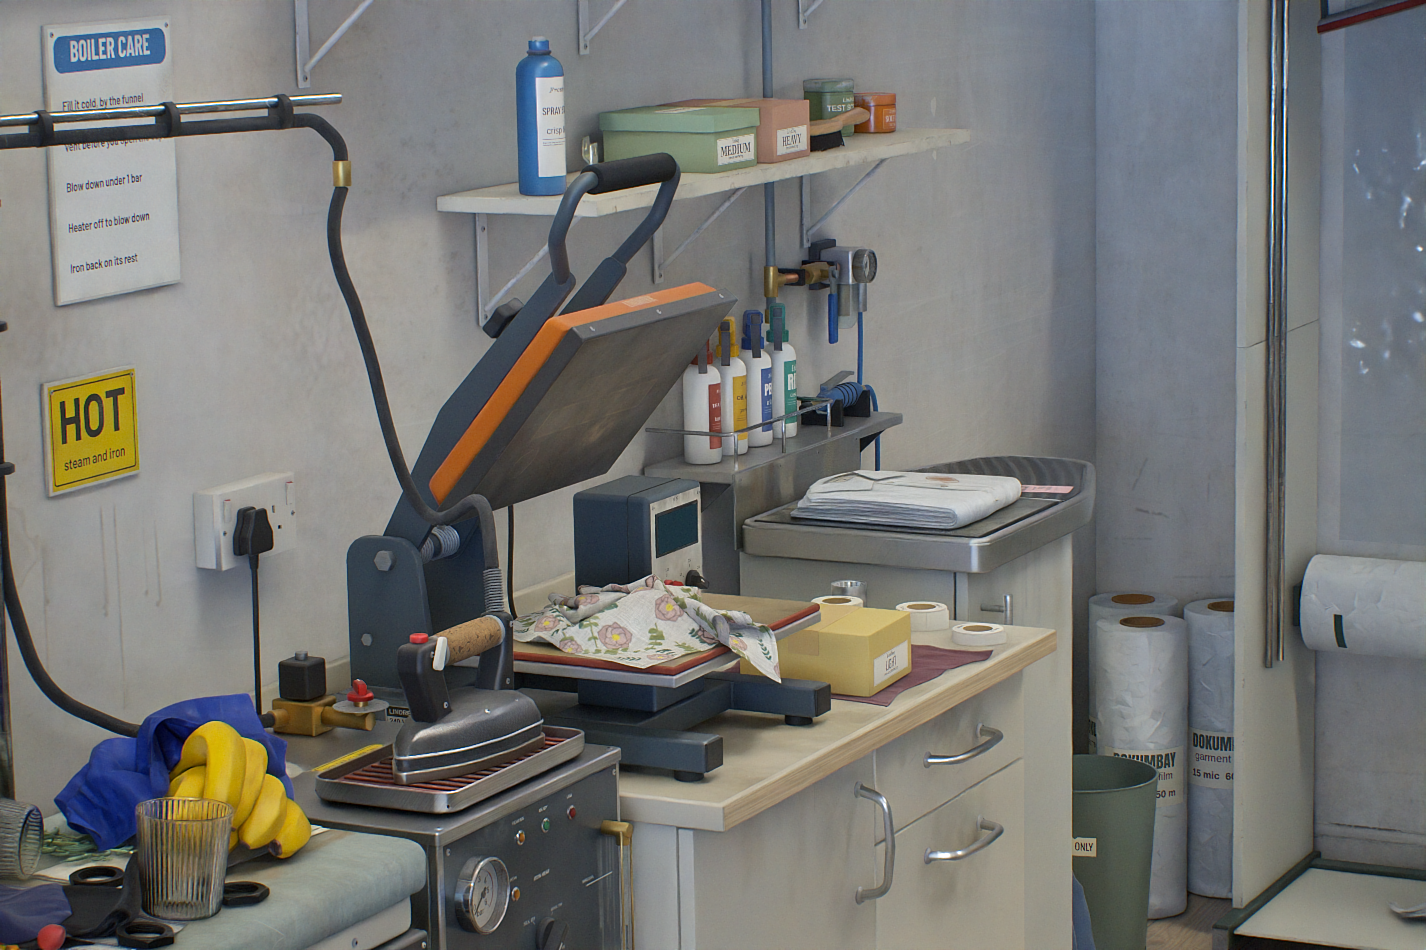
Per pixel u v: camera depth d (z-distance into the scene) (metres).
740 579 4.807
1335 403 6.124
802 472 4.941
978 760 4.439
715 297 4.031
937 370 5.693
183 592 3.898
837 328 5.162
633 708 3.940
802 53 5.185
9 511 3.619
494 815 3.482
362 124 4.157
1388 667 6.157
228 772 3.168
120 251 3.747
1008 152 5.899
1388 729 6.176
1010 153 5.906
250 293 3.976
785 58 5.136
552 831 3.593
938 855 4.306
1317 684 6.223
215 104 3.557
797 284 5.108
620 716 3.918
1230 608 6.174
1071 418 6.227
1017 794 4.562
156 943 2.996
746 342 4.948
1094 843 5.739
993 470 5.123
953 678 4.272
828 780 4.047
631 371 3.957
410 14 4.235
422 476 4.013
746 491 4.790
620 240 4.731
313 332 4.093
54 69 3.628
